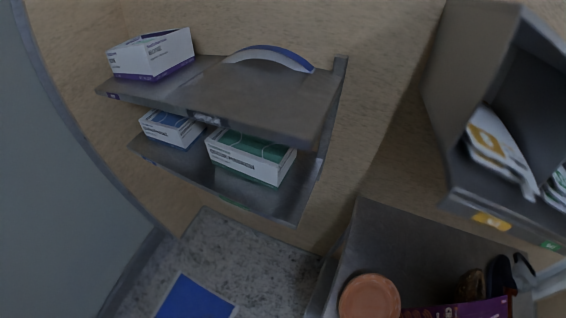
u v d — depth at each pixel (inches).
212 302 40.41
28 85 10.69
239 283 44.53
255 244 51.96
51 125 16.47
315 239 39.52
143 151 21.30
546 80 3.59
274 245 51.85
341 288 15.55
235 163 17.94
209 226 54.87
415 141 15.46
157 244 48.10
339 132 18.69
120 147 25.11
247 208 17.11
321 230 35.34
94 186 27.31
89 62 15.39
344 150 20.02
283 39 14.10
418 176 17.87
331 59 13.86
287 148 18.41
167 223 41.41
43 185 16.62
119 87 13.82
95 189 27.63
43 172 16.42
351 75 14.14
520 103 6.06
